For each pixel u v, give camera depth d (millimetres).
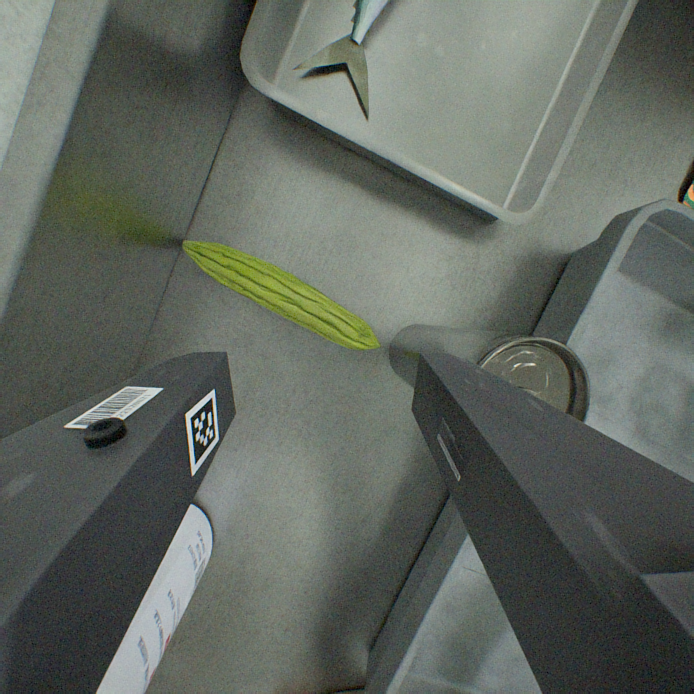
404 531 298
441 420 77
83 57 123
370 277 264
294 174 247
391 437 285
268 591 290
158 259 221
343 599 300
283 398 269
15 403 155
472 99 252
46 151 125
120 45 133
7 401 150
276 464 276
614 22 226
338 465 282
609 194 279
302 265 257
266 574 288
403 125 248
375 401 279
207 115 209
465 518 64
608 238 218
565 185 274
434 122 251
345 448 281
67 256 150
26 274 134
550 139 245
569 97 242
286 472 278
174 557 219
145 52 146
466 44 246
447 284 273
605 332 295
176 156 196
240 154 241
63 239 144
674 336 304
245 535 281
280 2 205
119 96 142
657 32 266
